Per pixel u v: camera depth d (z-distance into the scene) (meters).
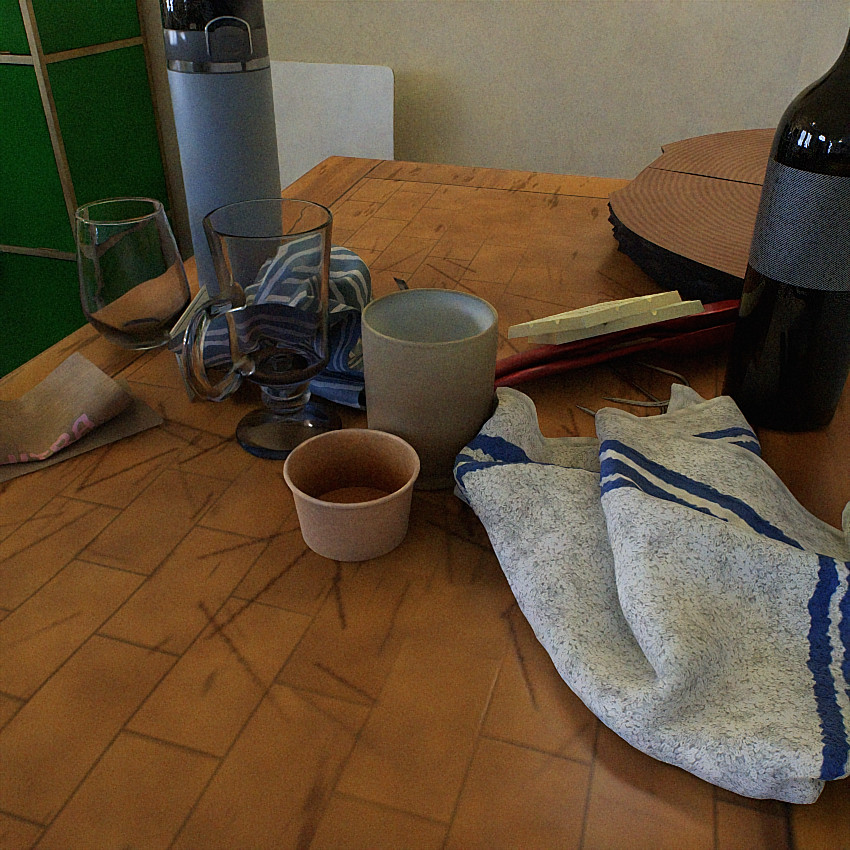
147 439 0.547
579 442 0.525
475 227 0.903
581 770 0.329
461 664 0.381
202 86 0.609
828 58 1.188
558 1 1.571
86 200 1.736
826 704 0.333
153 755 0.330
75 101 1.658
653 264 0.755
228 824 0.305
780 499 0.444
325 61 1.766
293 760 0.330
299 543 0.456
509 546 0.418
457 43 1.665
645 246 0.746
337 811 0.310
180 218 2.082
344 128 1.687
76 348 0.663
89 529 0.466
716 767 0.313
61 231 1.739
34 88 1.581
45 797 0.314
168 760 0.329
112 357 0.650
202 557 0.445
